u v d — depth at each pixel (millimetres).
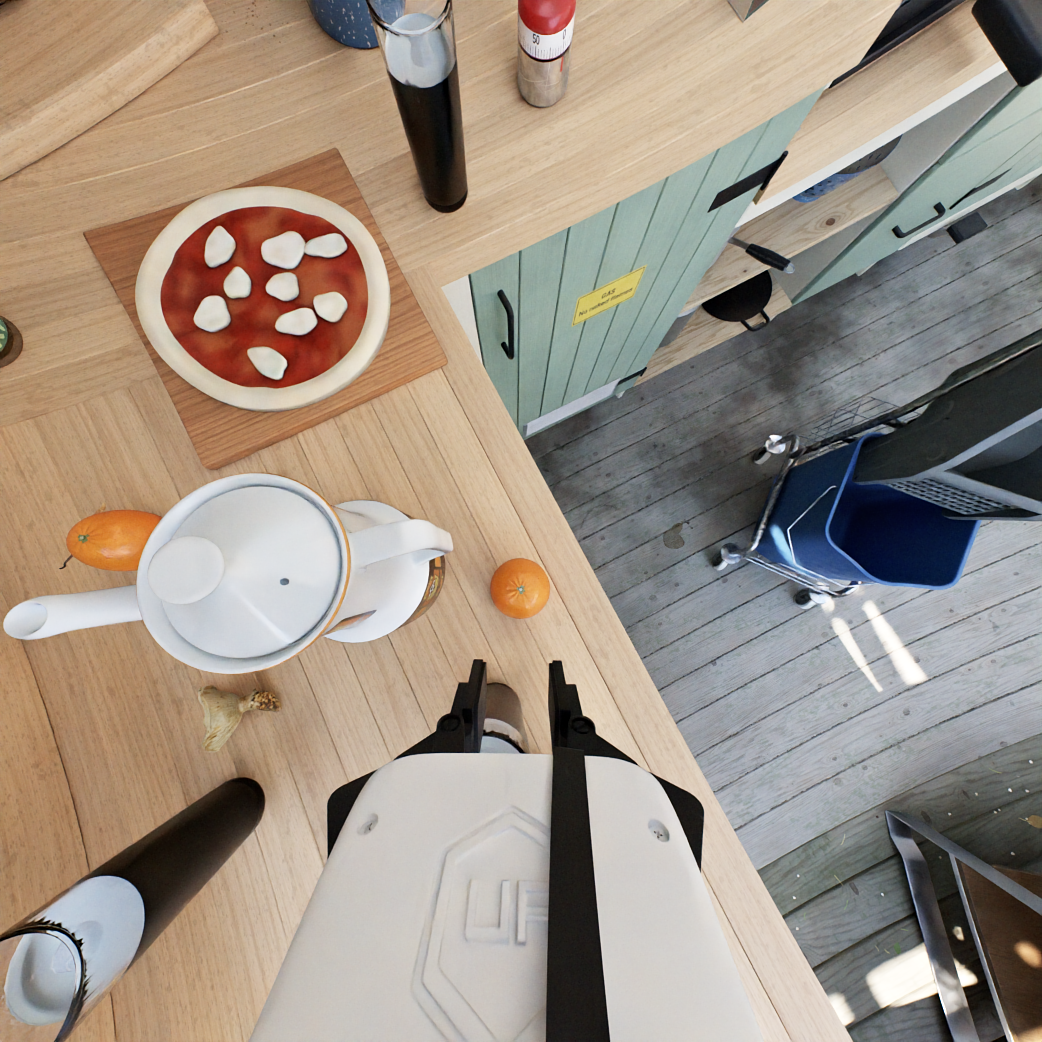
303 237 392
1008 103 819
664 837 96
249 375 372
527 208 422
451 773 111
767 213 957
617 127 435
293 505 173
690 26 449
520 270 517
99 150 424
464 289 498
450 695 353
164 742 348
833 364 1364
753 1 438
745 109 450
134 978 327
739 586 1257
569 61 420
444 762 115
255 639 164
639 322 832
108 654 357
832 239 1102
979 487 744
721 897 333
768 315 1261
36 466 380
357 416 389
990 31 587
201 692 313
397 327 388
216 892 333
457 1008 68
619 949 75
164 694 353
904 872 1156
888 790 1180
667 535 1279
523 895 82
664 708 352
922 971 1130
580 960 69
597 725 350
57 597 169
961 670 1227
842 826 1168
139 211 418
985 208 1435
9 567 368
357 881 86
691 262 712
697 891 86
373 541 182
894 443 847
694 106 438
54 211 415
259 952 327
